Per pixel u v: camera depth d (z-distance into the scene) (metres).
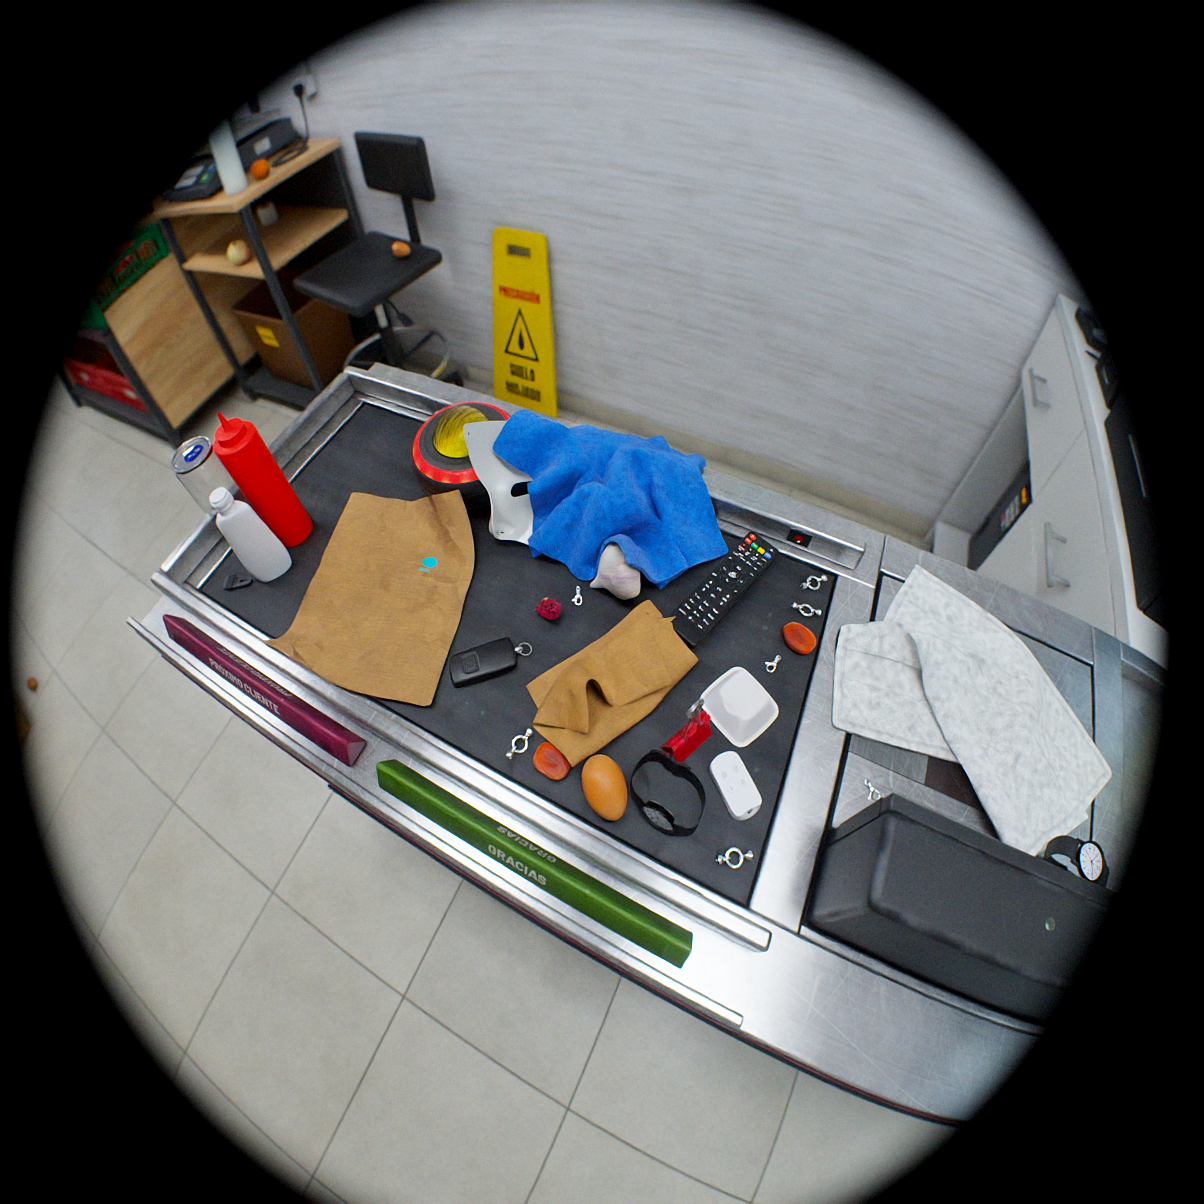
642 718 0.545
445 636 0.600
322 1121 1.010
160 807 1.369
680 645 0.568
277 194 1.853
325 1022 1.116
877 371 1.415
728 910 0.425
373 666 0.583
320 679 0.543
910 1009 0.404
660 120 1.192
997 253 1.038
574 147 1.335
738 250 1.358
